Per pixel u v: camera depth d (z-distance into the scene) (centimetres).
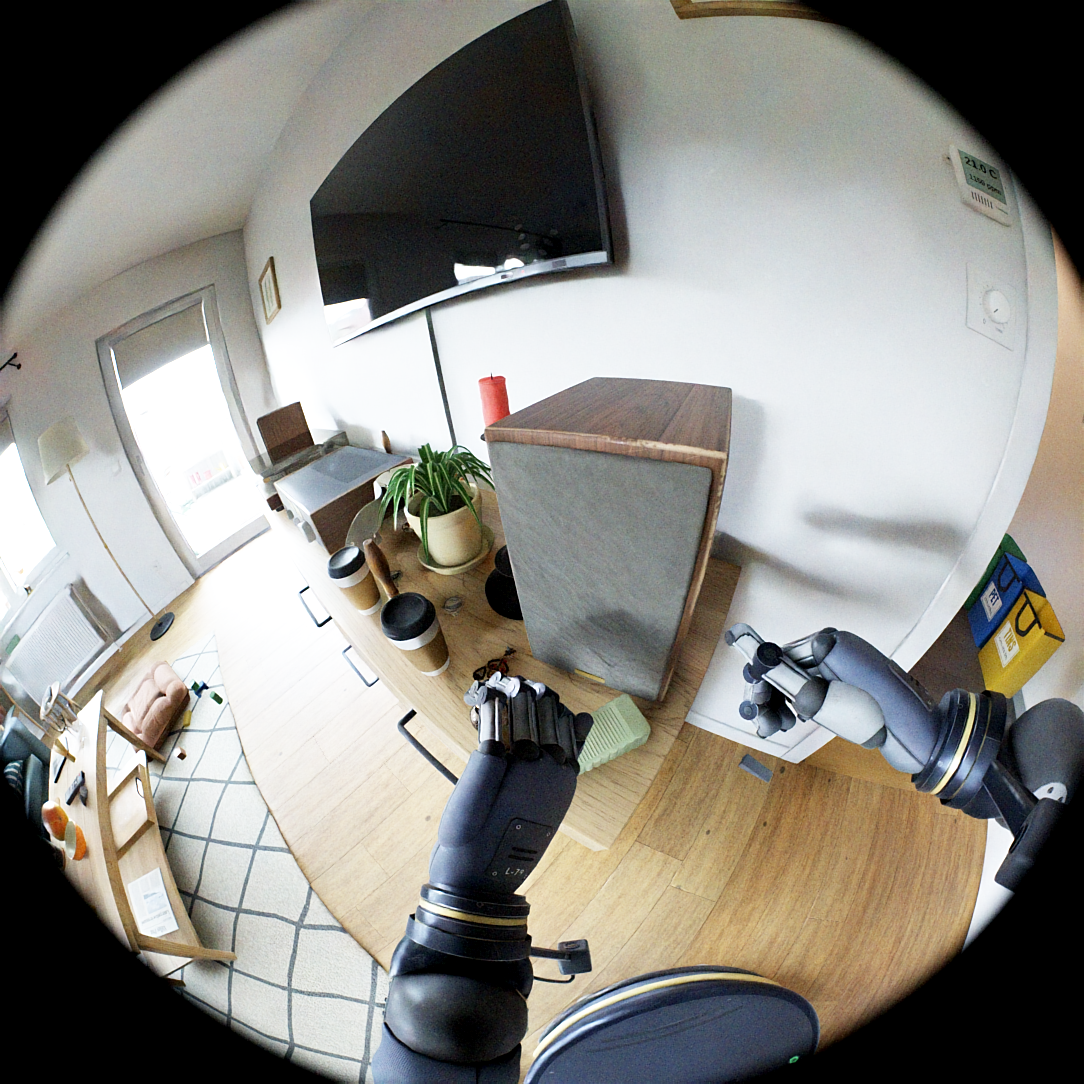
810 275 23.1
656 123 19.1
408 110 24.3
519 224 34.4
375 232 47.9
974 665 53.1
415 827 62.1
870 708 9.5
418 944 6.4
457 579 53.7
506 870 11.0
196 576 167.2
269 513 87.8
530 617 33.3
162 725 62.4
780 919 27.1
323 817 60.0
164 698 70.4
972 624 65.5
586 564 25.0
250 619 130.8
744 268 27.7
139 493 113.7
